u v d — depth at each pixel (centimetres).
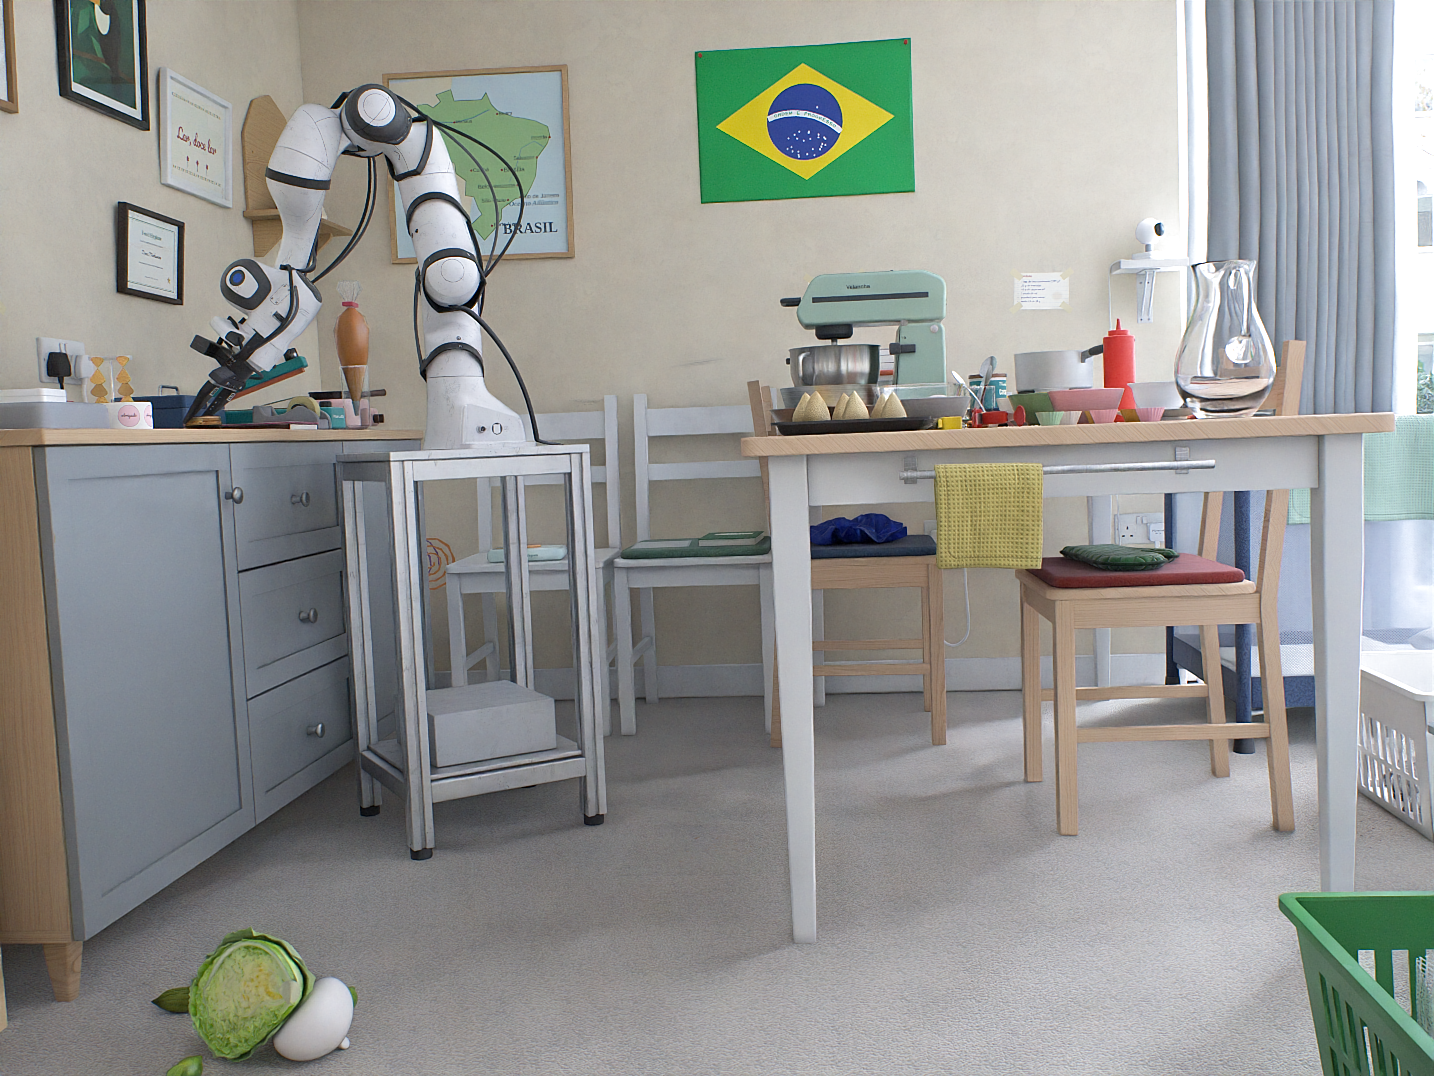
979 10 358.2
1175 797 260.2
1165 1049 156.2
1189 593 233.5
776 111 364.7
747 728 337.1
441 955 194.2
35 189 246.9
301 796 287.5
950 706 353.8
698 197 368.7
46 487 172.7
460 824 261.4
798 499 187.2
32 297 245.0
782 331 369.8
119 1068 161.9
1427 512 283.4
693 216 369.3
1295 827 238.1
